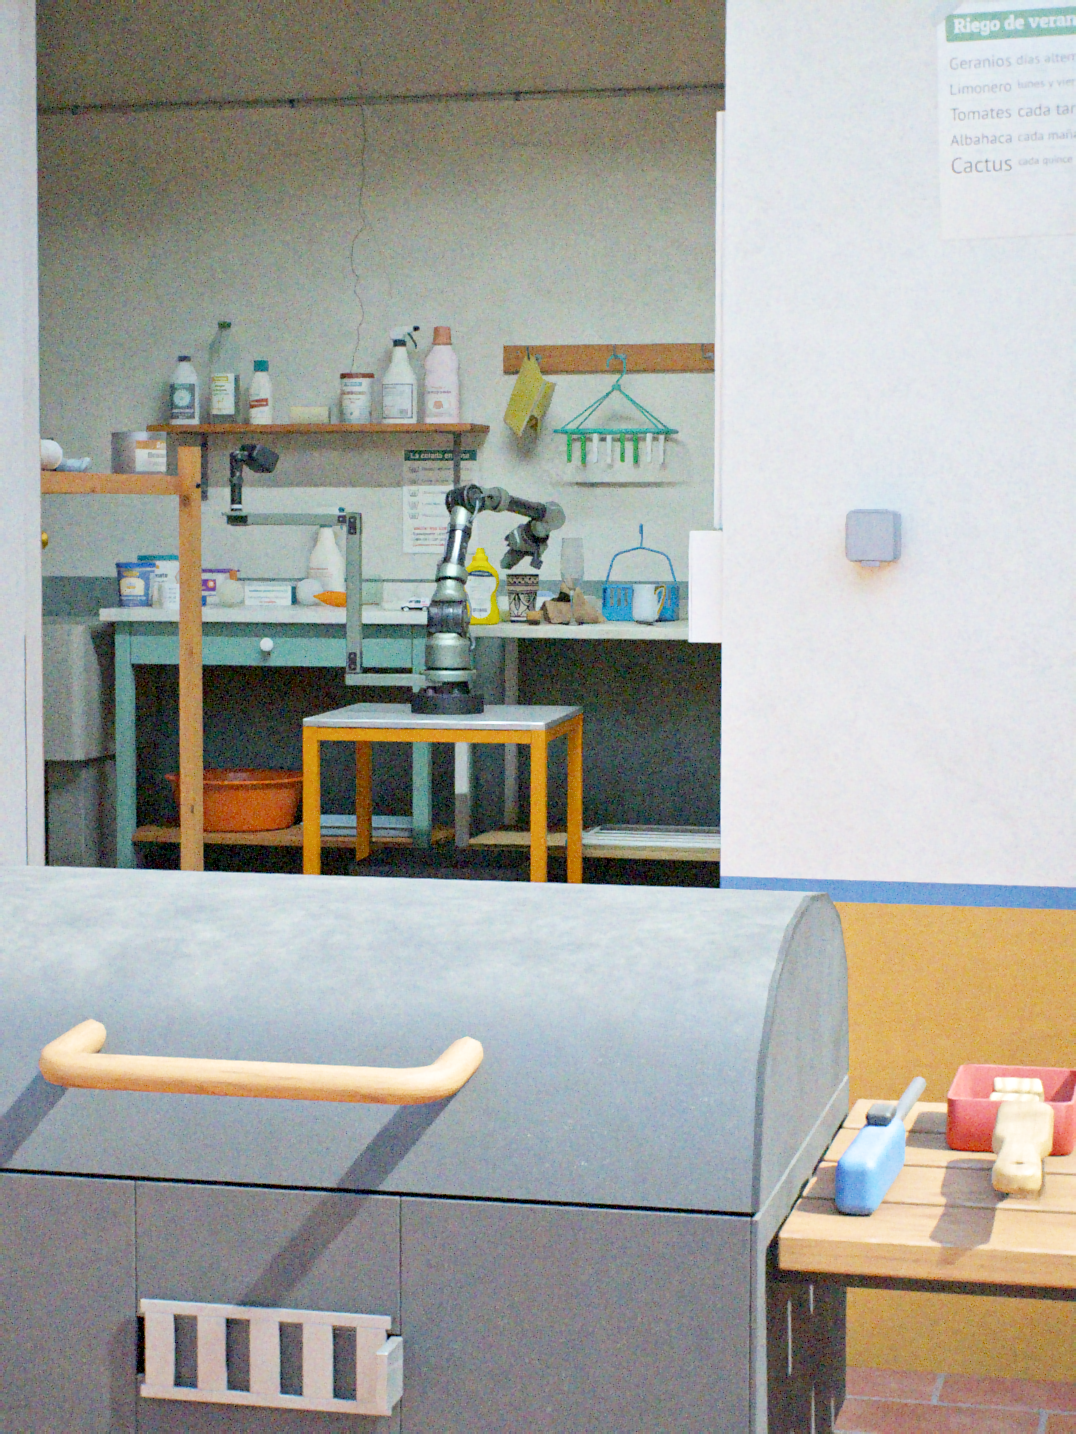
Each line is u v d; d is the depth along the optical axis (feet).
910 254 11.941
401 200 24.747
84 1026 4.741
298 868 25.378
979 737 12.010
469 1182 4.592
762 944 4.758
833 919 5.338
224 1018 4.757
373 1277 4.636
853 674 12.115
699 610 12.333
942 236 11.902
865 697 12.110
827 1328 5.362
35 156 13.518
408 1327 4.628
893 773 12.104
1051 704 11.932
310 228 24.954
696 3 24.040
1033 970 12.023
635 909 4.954
